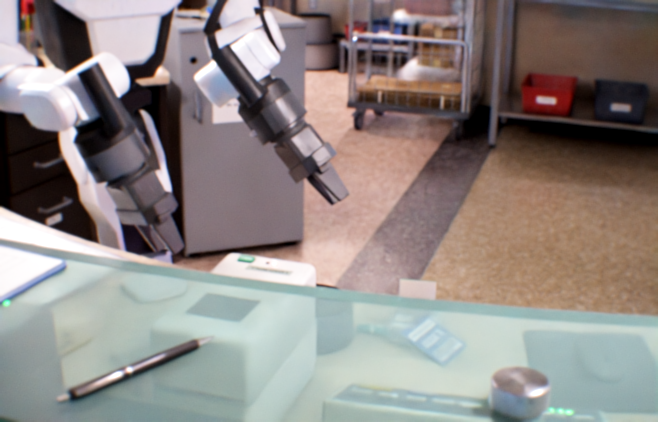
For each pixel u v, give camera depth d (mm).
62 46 1662
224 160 3507
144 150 1281
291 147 1406
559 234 3934
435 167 4807
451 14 5930
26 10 1762
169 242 1314
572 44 5427
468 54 5134
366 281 3443
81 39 1647
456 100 5261
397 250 3734
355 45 5300
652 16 5237
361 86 5517
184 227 3549
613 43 5353
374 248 3749
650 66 5329
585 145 5279
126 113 1238
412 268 3565
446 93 5339
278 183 3618
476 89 5465
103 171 1262
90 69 1201
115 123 1227
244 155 3530
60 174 3204
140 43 1703
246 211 3606
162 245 1366
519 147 5203
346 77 6897
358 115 5435
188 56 3329
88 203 1783
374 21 7002
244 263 1232
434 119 5757
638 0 4674
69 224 3289
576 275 3525
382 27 6839
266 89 1403
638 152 5172
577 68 5462
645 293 3375
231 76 1377
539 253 3729
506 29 5515
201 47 3336
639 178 4710
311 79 6806
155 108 3402
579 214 4176
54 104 1209
